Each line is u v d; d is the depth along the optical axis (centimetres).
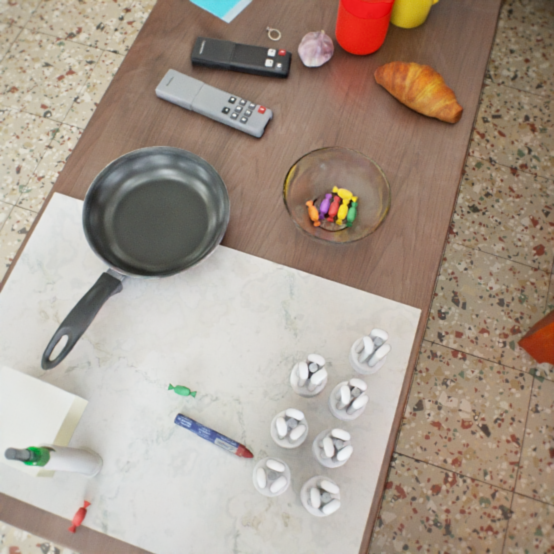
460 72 87.1
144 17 145.8
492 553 101.4
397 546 101.7
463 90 85.9
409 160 81.1
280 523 63.2
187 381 68.8
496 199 128.1
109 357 69.7
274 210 77.8
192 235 75.5
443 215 78.0
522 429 109.6
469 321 117.4
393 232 76.9
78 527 62.9
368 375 69.5
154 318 71.6
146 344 70.4
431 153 81.6
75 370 69.0
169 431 66.6
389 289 73.9
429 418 110.1
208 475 64.9
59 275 73.5
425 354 114.7
